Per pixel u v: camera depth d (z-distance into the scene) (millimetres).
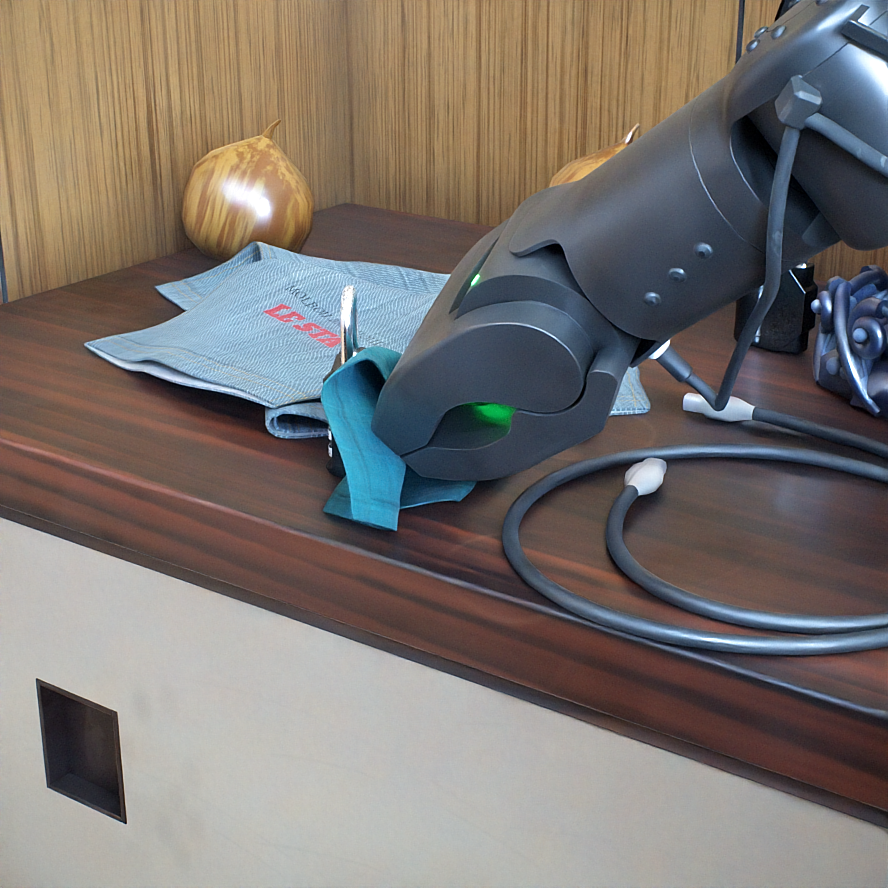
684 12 1002
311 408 748
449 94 1122
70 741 856
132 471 715
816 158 488
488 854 681
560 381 582
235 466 720
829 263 995
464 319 590
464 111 1119
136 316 933
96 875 857
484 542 645
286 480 705
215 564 691
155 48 1019
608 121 1055
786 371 838
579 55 1053
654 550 637
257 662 730
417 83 1135
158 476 710
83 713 842
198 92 1057
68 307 950
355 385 678
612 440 748
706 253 526
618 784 628
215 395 807
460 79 1113
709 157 512
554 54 1064
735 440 747
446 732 674
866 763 532
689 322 566
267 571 674
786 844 589
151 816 812
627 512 672
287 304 875
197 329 866
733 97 493
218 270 989
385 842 716
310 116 1152
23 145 950
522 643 604
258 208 981
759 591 604
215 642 743
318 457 730
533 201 608
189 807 792
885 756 527
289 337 834
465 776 675
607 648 581
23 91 942
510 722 651
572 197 568
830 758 540
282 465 721
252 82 1096
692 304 551
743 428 762
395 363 703
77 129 981
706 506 677
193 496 689
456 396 609
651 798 620
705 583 610
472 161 1127
